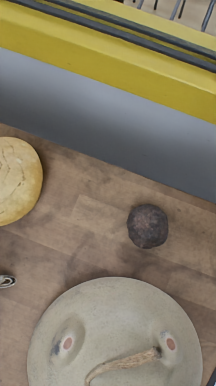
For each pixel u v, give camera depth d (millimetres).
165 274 642
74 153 676
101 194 664
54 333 525
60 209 657
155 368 501
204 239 655
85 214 656
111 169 673
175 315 548
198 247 652
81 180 667
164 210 662
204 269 646
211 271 645
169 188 670
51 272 636
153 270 643
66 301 555
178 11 1592
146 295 552
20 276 633
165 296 568
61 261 640
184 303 634
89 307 532
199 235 656
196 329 627
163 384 500
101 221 655
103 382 493
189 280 641
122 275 639
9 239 644
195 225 659
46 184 664
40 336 543
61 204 658
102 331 510
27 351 611
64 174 668
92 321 518
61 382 502
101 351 502
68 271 638
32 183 583
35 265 638
